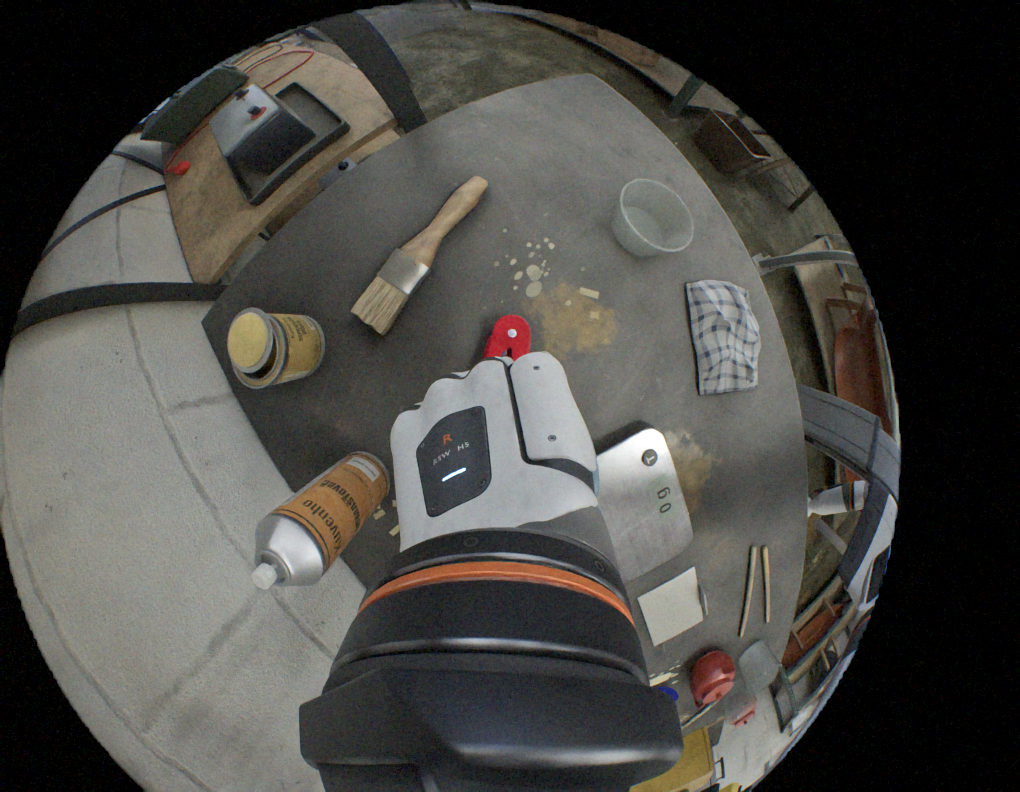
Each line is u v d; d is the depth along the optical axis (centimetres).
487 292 30.5
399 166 27.1
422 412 14.1
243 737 18.1
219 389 38.0
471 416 11.7
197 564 25.4
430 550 5.8
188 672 18.1
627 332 29.0
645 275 26.7
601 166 23.3
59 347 14.1
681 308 26.8
